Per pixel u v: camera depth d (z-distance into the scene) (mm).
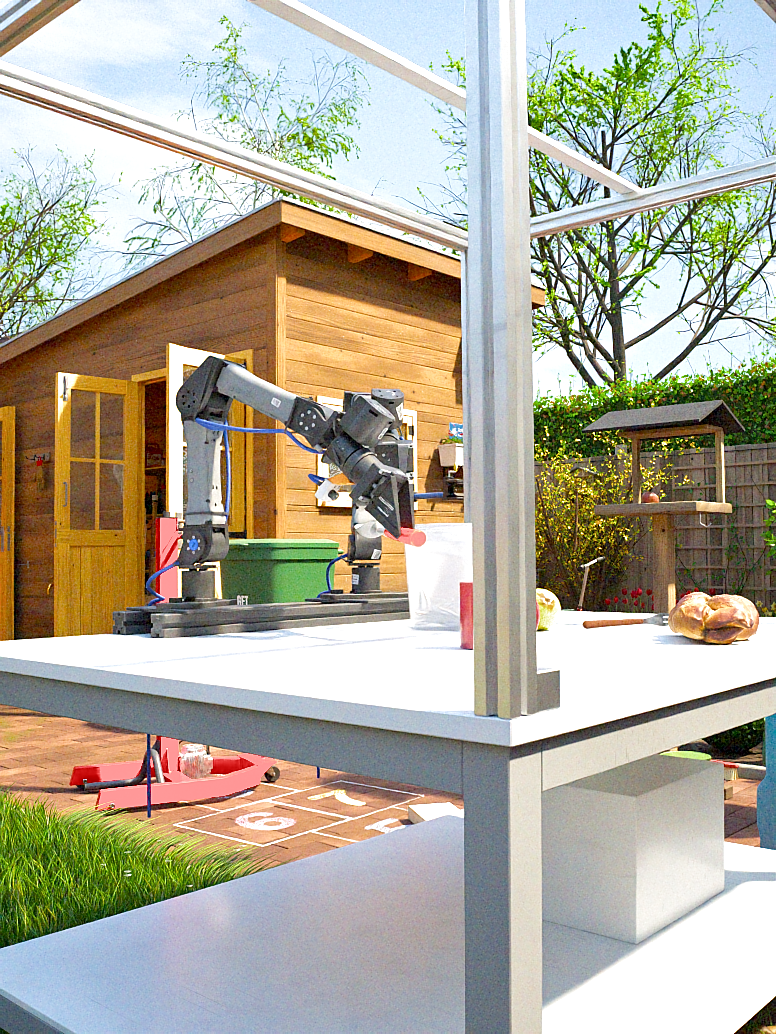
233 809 3429
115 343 6829
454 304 6982
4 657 1414
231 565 5025
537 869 878
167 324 6436
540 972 877
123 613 1789
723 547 9188
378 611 2118
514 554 849
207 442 1843
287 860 2842
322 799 3565
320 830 3157
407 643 1584
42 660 1349
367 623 2060
